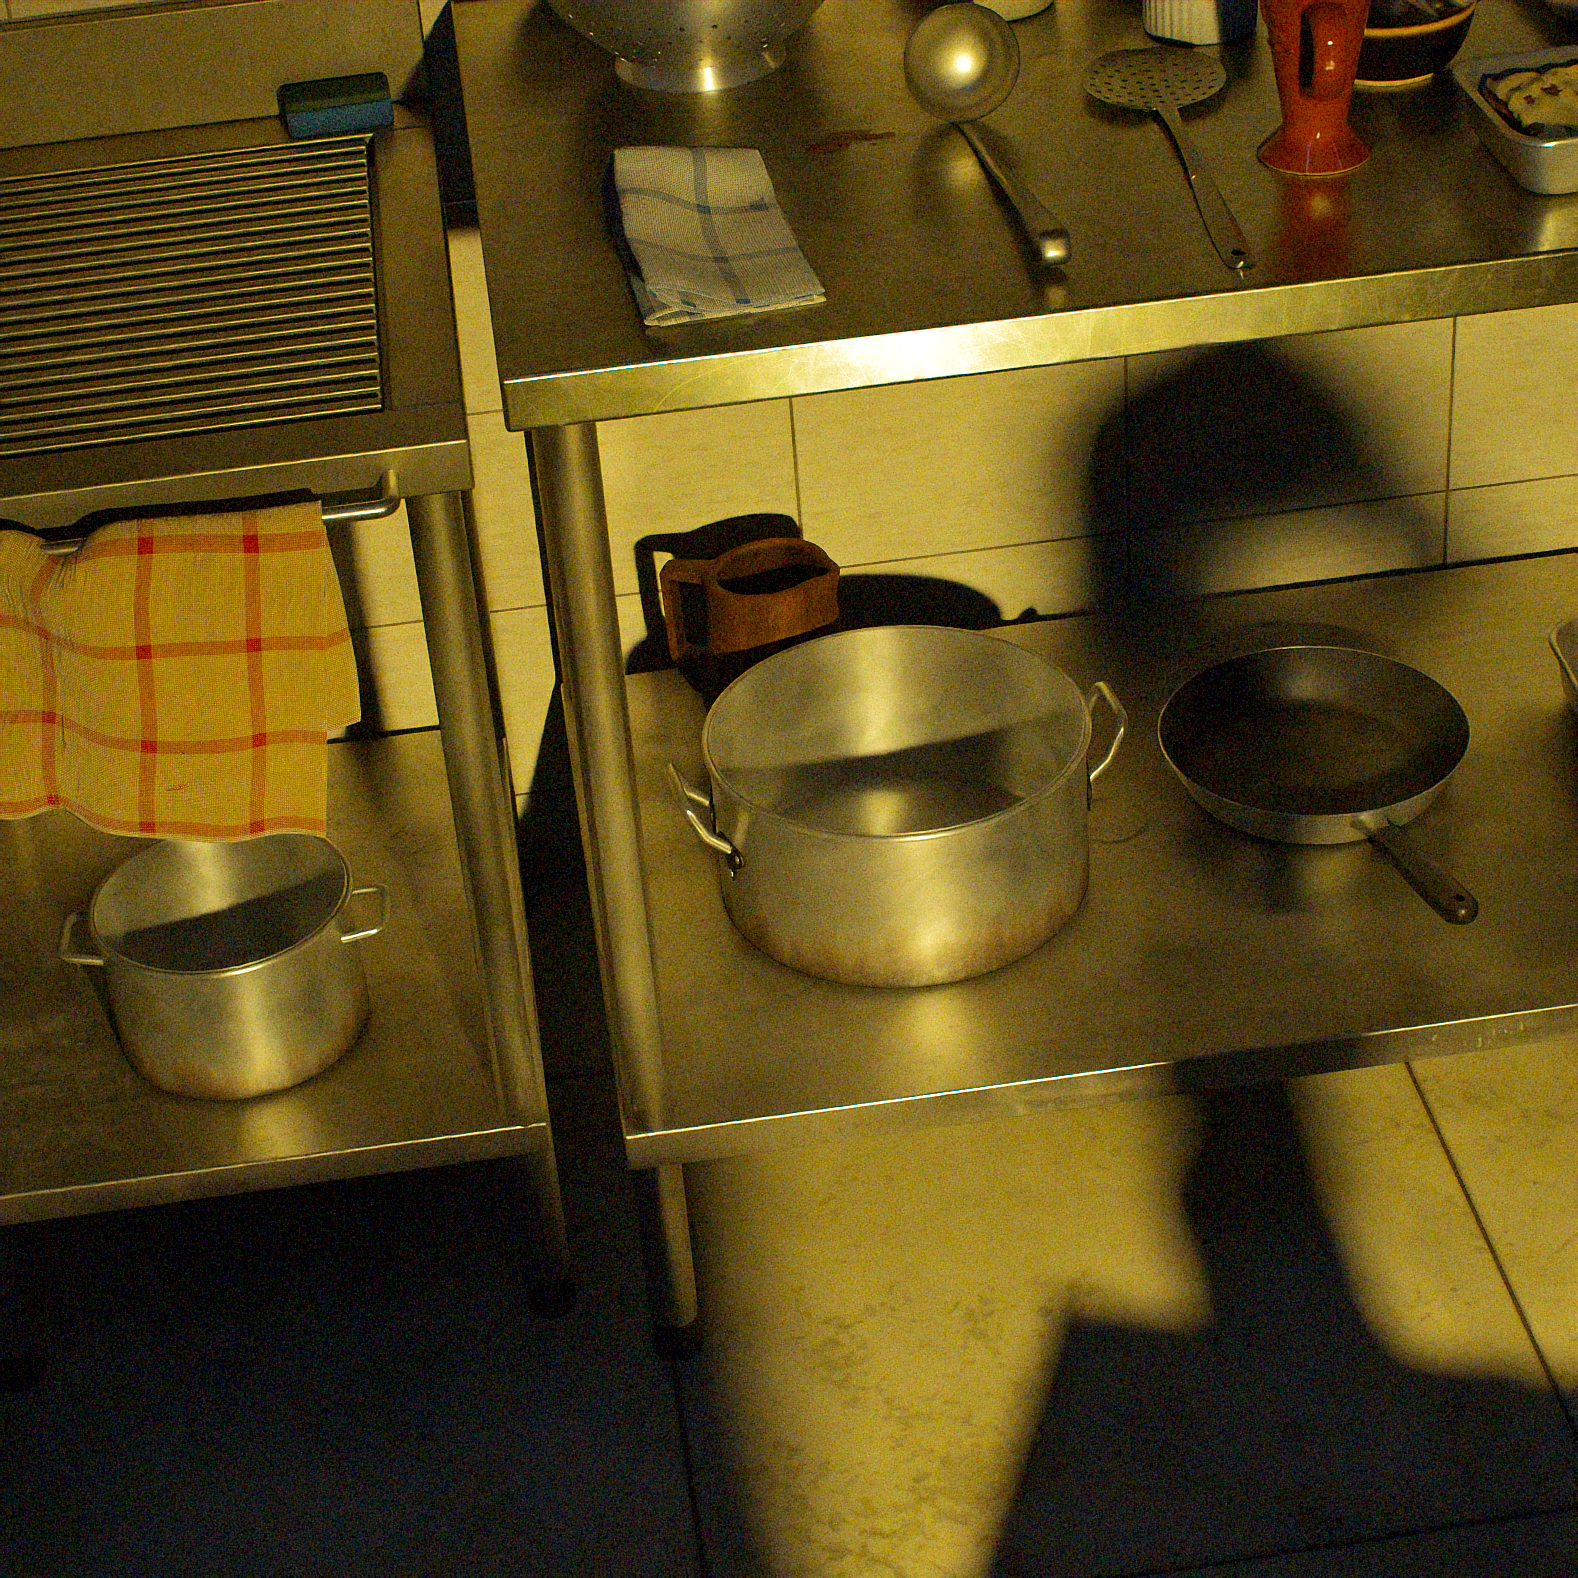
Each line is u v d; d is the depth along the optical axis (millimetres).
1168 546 3037
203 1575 2444
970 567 3021
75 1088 2614
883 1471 2484
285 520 2149
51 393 2294
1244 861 2697
